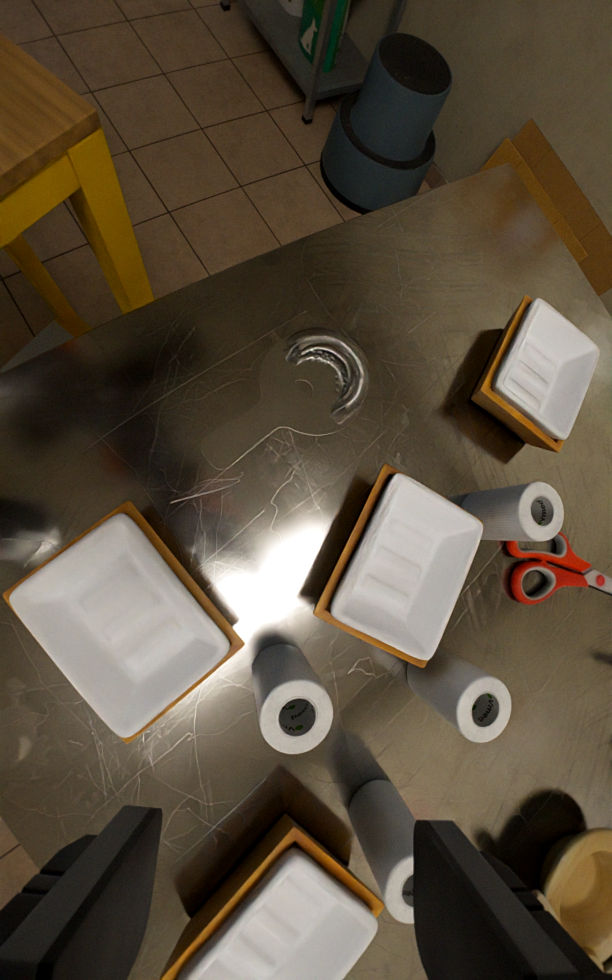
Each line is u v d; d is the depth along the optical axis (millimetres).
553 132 1078
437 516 287
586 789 326
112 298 1166
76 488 264
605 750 336
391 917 271
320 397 316
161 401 287
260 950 228
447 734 302
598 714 340
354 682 291
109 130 1241
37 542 253
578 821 320
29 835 226
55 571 214
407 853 212
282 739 204
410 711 298
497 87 1129
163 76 1321
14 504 253
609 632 355
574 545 358
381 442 324
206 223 1276
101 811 238
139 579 246
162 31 1349
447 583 275
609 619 357
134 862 53
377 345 337
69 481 264
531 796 312
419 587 289
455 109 1274
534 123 1101
